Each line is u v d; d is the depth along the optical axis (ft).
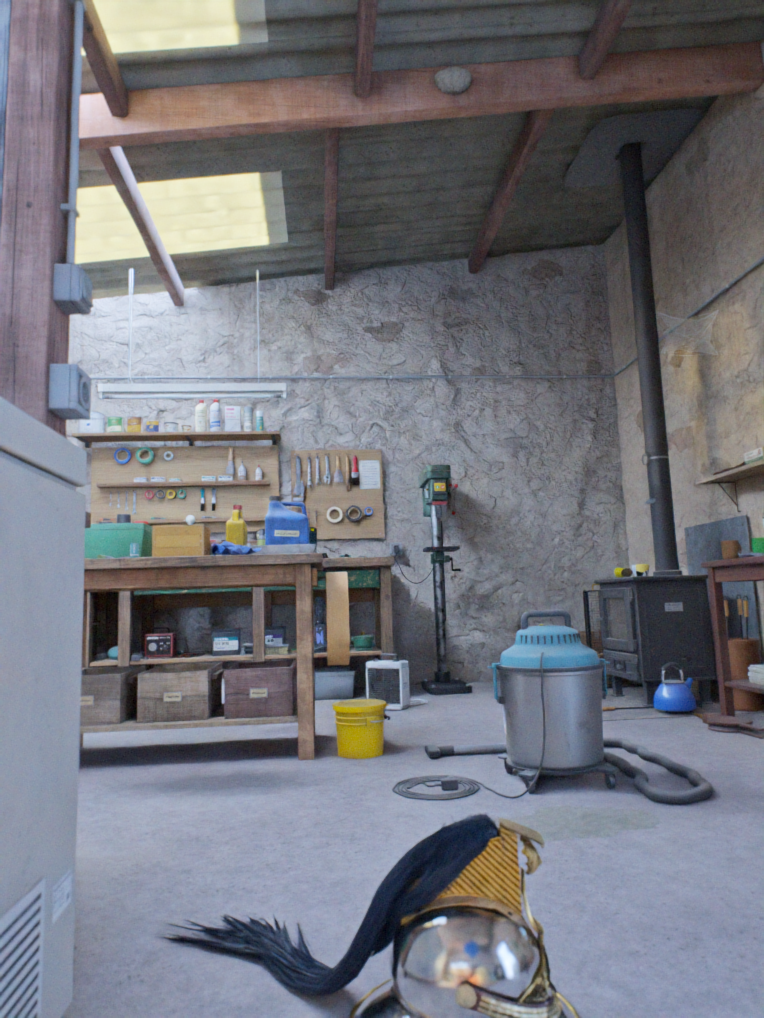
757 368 12.110
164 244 15.293
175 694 9.033
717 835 5.674
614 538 17.385
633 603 12.388
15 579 2.846
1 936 2.640
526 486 17.353
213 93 10.832
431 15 10.489
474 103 11.211
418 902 3.229
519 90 11.316
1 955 2.641
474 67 11.302
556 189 15.619
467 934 3.110
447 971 3.038
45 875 3.087
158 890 4.937
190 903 4.701
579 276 18.287
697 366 14.003
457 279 17.953
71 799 3.418
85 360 16.808
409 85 11.152
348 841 5.819
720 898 4.510
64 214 4.396
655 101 13.273
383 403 17.329
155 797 7.375
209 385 15.549
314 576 9.471
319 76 11.032
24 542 2.939
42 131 4.266
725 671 10.910
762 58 11.802
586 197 16.242
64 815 3.323
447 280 17.905
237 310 17.346
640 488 16.672
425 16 10.488
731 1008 3.321
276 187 13.860
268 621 15.995
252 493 16.590
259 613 14.240
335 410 17.237
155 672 9.826
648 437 13.503
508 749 7.522
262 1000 3.519
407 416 17.377
